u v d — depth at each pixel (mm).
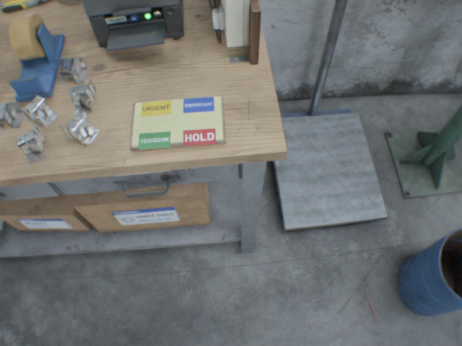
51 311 1387
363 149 1551
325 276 1436
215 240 1305
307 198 1462
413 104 1788
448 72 1656
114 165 692
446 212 1534
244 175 840
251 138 710
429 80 1710
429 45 1481
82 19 878
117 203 1093
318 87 1469
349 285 1417
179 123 714
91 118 740
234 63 793
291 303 1395
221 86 766
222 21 732
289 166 1524
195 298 1411
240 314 1382
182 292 1422
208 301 1406
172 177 826
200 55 806
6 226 1336
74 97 717
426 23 1362
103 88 773
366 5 1276
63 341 1337
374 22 1356
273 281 1434
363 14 1317
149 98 757
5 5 897
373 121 1744
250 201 984
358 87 1737
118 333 1353
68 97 767
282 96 1764
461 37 1435
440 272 1075
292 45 1456
